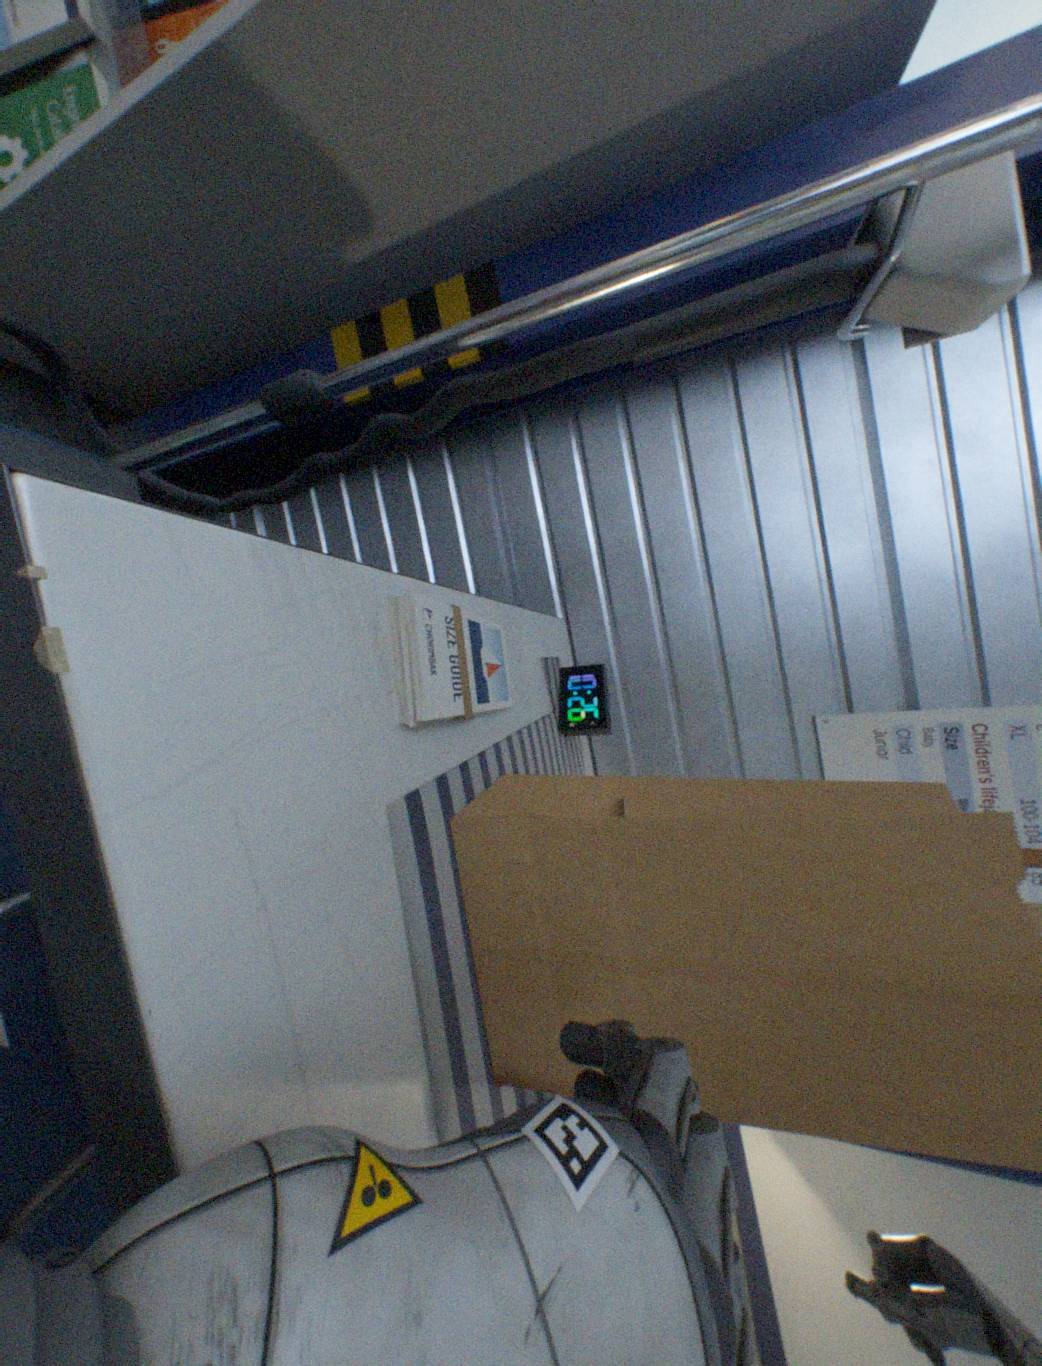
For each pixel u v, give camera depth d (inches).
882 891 7.59
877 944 7.52
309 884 5.87
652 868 8.55
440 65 16.95
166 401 34.86
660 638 28.24
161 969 4.10
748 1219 22.75
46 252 22.38
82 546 4.08
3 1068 6.66
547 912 9.09
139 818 4.14
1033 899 23.14
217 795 4.89
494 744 13.16
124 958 3.87
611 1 15.74
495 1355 2.30
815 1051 7.87
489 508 30.86
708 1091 8.36
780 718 26.40
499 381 12.47
